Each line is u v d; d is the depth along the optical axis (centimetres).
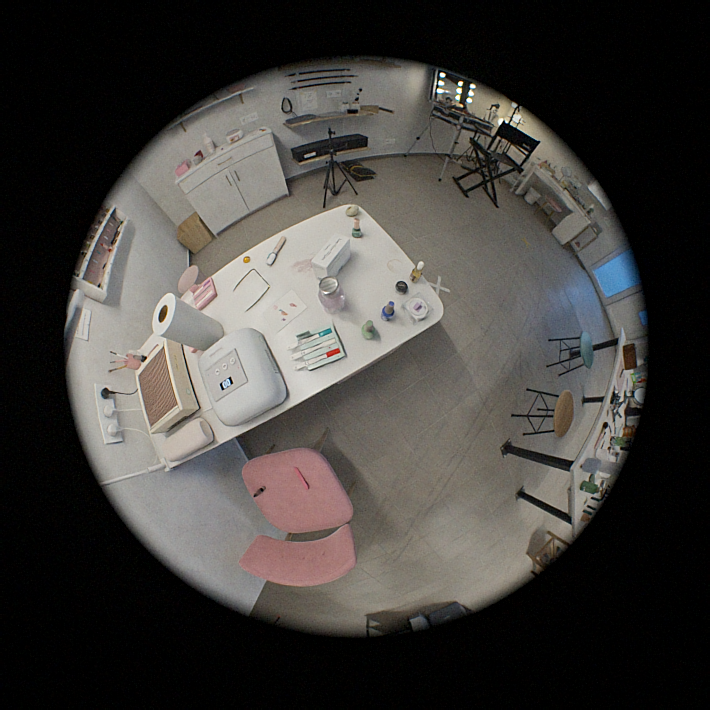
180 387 40.6
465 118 79.7
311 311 52.5
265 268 55.3
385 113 106.2
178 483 43.4
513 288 141.0
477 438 116.1
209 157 67.6
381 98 84.1
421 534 99.2
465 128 93.7
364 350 50.6
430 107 98.3
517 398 121.4
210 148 68.1
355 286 54.0
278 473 68.2
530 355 128.6
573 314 140.0
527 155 75.8
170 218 105.6
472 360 127.3
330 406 120.9
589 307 145.1
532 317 135.9
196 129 47.2
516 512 96.8
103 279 31.4
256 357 42.3
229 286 54.2
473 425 118.2
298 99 66.0
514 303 137.8
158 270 84.8
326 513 64.7
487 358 127.7
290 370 49.4
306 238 57.6
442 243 147.0
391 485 110.2
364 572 88.5
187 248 139.2
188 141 52.2
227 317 52.1
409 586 80.8
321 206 154.2
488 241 151.2
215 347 40.3
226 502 61.8
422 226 150.4
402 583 82.8
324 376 49.2
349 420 119.3
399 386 123.7
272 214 153.4
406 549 95.5
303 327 51.6
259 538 47.1
